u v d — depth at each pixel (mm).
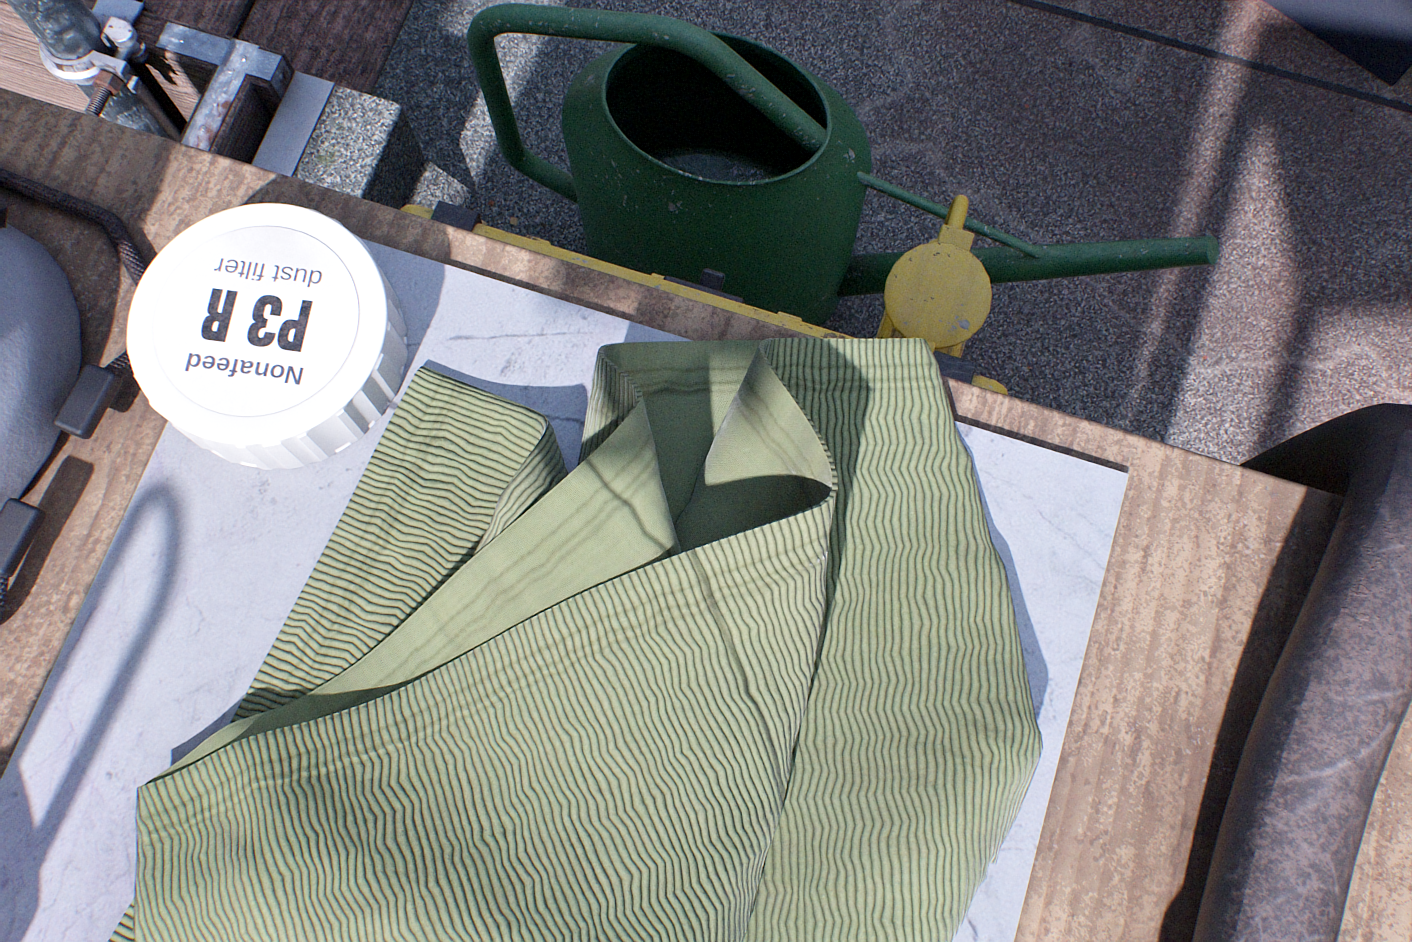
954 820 395
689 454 454
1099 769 430
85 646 436
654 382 458
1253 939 376
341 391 430
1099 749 432
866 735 417
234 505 450
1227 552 451
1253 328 1336
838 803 408
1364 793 387
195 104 1284
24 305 439
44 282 453
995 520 450
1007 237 1112
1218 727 434
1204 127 1401
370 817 396
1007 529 449
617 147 1072
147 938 391
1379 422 454
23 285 441
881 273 1230
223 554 445
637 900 378
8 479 440
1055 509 451
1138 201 1375
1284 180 1384
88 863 416
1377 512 415
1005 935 412
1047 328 1334
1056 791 428
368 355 433
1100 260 1082
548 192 1373
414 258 476
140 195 486
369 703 419
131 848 418
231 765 406
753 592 404
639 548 407
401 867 385
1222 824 401
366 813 397
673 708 400
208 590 441
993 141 1394
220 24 1425
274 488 451
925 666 423
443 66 1415
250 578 443
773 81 1171
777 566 403
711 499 439
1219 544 452
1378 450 437
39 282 450
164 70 1233
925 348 464
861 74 1416
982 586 433
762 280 1153
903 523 446
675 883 382
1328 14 1395
